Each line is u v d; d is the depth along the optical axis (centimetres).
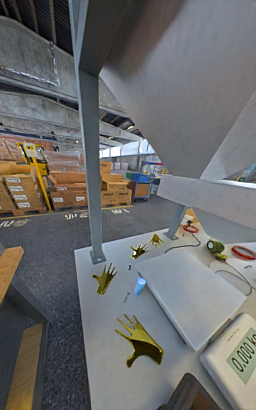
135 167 2259.4
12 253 39.1
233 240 21.2
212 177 25.6
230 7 8.7
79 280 41.6
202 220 24.9
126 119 1451.9
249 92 11.1
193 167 23.2
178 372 24.4
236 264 54.8
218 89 12.4
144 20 12.6
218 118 14.3
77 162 488.3
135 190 302.5
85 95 21.5
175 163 26.2
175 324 27.4
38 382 47.1
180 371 24.5
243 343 26.5
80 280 41.6
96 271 45.6
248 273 50.3
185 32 11.2
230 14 8.9
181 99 15.7
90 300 35.9
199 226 89.4
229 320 31.8
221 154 18.6
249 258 58.4
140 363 25.1
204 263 53.8
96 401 20.7
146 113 21.7
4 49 617.3
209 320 27.9
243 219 17.8
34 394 44.6
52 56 666.9
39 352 54.3
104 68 21.0
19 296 44.8
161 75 15.3
